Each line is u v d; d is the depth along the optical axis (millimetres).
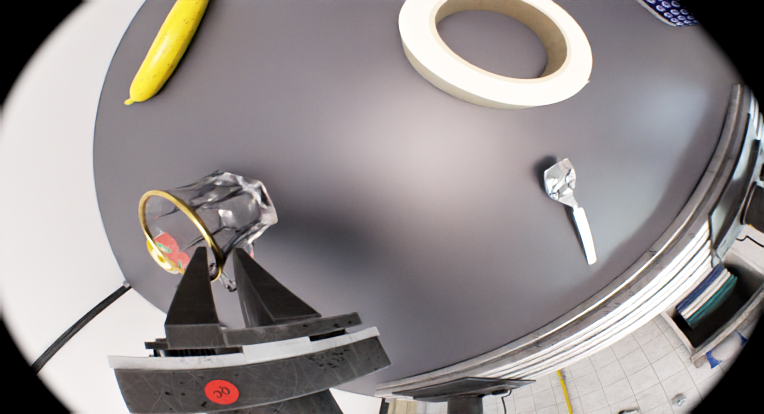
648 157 102
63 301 142
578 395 522
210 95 129
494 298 188
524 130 118
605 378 488
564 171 117
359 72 115
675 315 335
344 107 128
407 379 319
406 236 166
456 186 143
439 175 142
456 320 210
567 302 184
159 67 94
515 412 711
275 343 56
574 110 104
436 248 168
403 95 120
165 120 142
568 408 471
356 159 144
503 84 88
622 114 94
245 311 104
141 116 141
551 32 68
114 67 105
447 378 254
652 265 126
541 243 154
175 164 163
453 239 163
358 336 79
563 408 508
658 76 62
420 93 118
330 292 209
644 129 93
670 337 337
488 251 164
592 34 66
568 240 150
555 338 177
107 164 181
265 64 115
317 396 54
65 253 164
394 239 169
